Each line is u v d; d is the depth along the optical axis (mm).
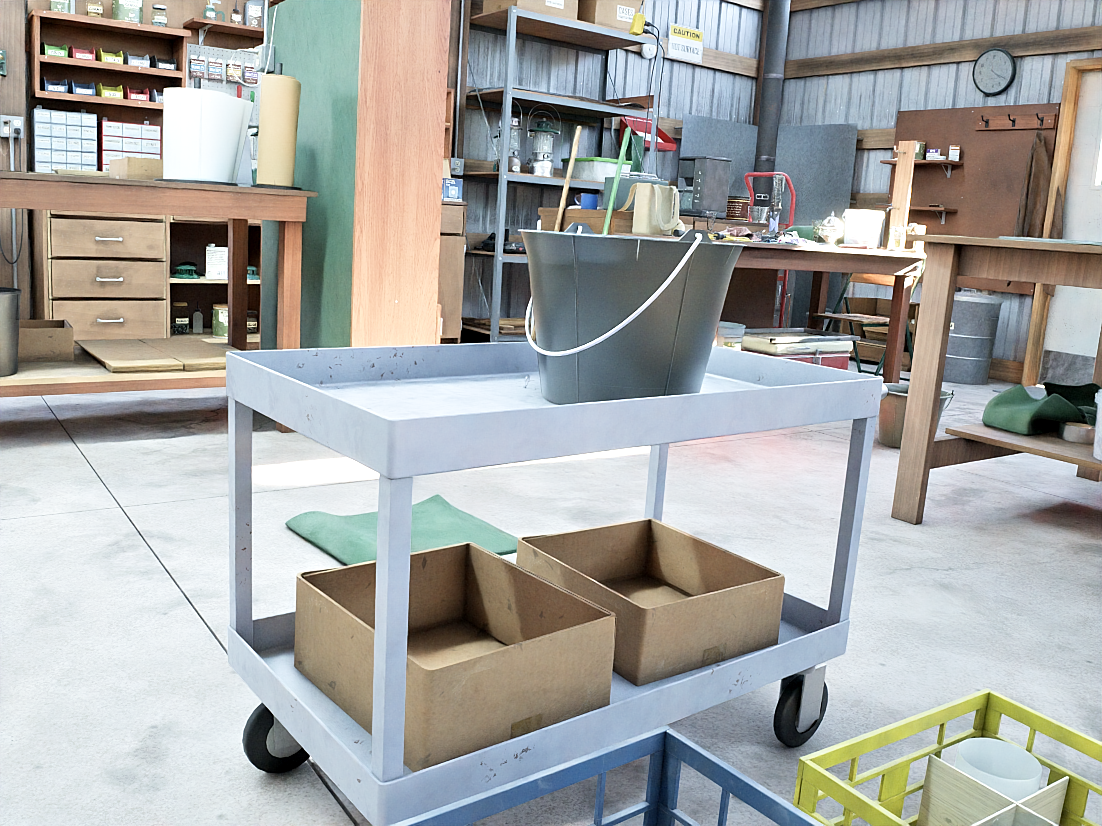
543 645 1156
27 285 4776
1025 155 5975
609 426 1072
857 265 4357
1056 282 2452
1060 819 1256
